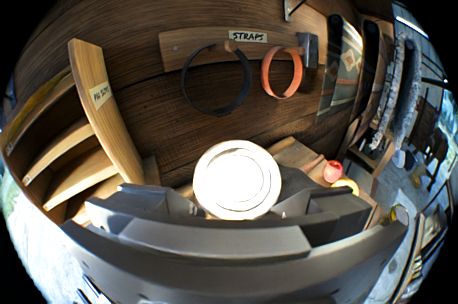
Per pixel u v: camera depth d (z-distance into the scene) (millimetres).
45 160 78
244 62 246
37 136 93
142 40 161
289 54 303
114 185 209
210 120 329
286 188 345
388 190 1046
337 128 884
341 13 285
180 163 352
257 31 230
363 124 309
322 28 309
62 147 94
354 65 317
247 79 272
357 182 794
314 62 325
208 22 194
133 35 146
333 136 914
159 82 224
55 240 656
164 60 191
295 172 371
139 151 275
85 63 78
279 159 458
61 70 91
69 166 158
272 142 507
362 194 307
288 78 374
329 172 340
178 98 261
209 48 208
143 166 268
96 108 108
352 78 354
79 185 129
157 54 191
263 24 239
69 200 172
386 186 1099
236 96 327
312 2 224
